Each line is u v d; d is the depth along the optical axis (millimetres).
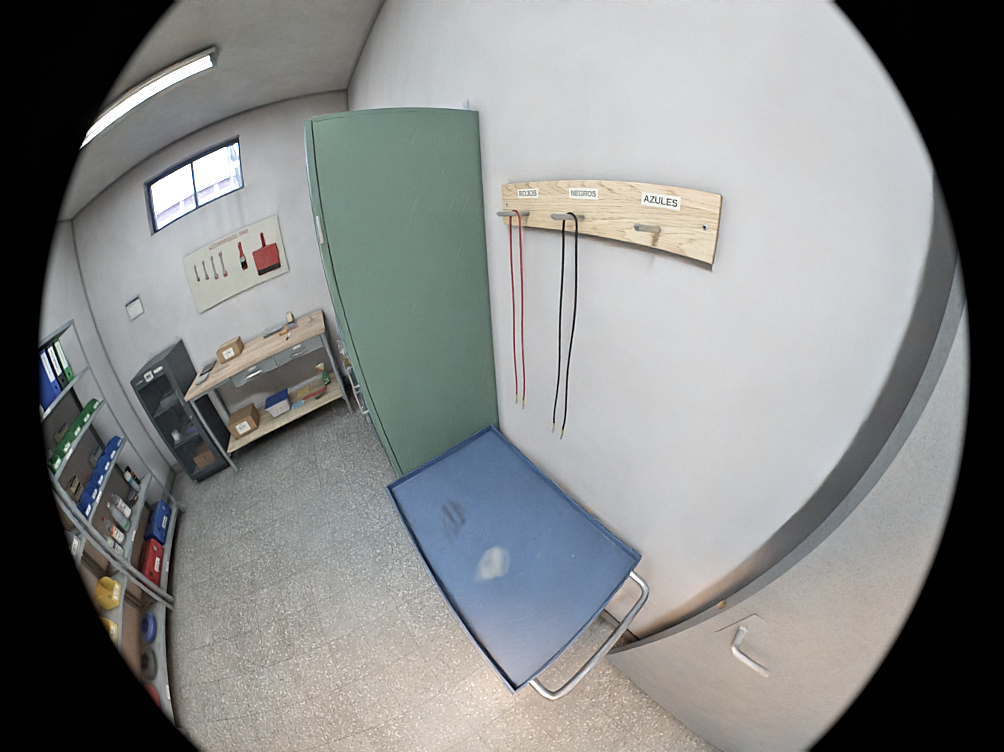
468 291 809
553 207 521
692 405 433
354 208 511
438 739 518
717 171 262
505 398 1026
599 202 434
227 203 1316
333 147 418
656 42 216
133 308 832
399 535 1442
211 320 1544
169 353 1104
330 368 2601
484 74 506
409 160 542
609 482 698
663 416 496
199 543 989
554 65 369
